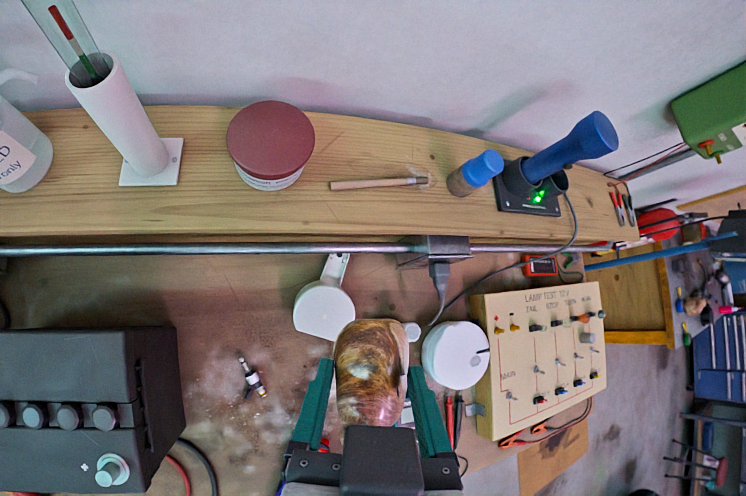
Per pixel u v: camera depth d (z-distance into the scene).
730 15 0.183
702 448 2.245
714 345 2.338
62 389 0.202
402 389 0.238
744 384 1.958
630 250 1.226
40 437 0.182
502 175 0.437
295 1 0.226
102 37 0.207
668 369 2.489
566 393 0.597
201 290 0.442
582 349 0.639
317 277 0.512
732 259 0.543
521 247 0.565
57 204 0.237
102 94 0.153
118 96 0.167
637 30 0.237
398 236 0.502
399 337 0.240
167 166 0.286
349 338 0.233
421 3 0.239
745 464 1.716
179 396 0.382
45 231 0.229
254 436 0.424
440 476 0.119
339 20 0.255
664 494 2.213
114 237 0.353
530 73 0.335
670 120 0.402
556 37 0.270
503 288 0.645
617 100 0.370
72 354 0.213
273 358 0.461
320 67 0.320
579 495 1.736
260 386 0.431
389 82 0.358
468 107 0.416
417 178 0.385
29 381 0.190
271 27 0.252
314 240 0.485
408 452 0.109
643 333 1.111
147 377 0.282
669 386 2.460
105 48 0.221
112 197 0.263
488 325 0.550
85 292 0.371
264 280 0.480
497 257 0.654
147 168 0.261
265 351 0.459
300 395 0.463
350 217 0.354
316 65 0.316
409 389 0.224
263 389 0.437
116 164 0.269
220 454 0.398
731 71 0.251
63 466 0.185
